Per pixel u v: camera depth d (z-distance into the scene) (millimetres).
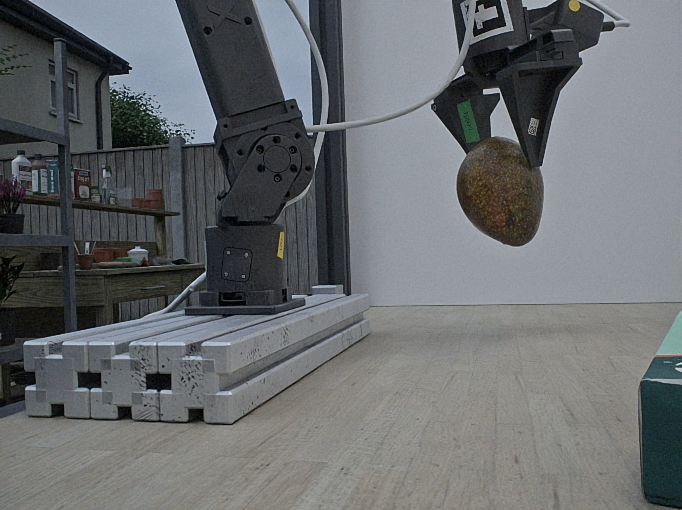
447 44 888
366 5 917
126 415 325
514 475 221
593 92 841
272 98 451
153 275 2942
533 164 498
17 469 246
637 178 829
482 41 503
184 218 4942
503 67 511
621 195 834
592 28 530
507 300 873
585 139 844
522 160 500
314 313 436
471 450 250
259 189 435
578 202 848
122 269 2639
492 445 255
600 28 534
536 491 206
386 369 427
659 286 824
